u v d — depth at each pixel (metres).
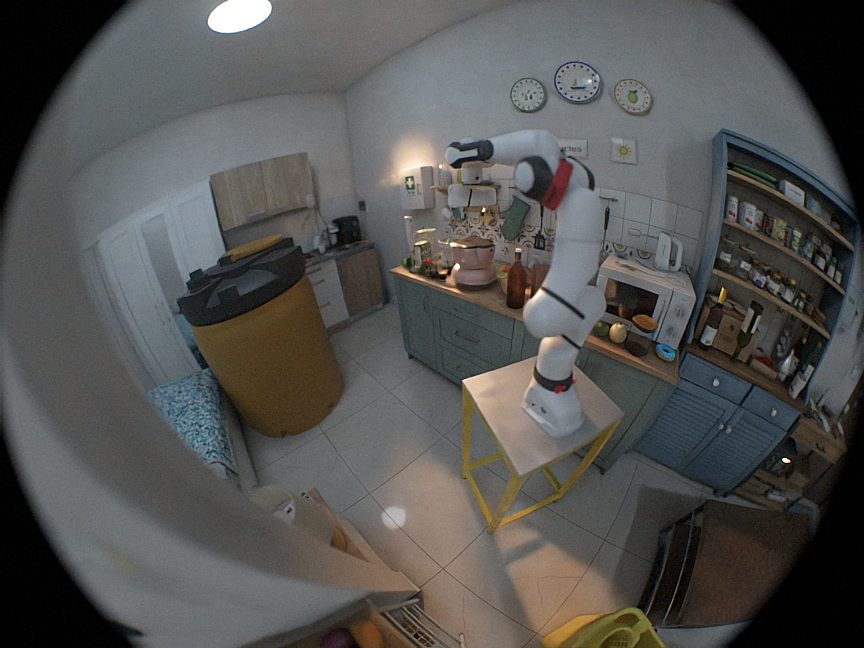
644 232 0.988
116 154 0.708
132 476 0.057
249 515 0.182
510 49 0.924
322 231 2.766
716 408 0.661
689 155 0.605
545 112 1.062
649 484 0.953
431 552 0.926
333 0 0.559
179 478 0.108
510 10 0.710
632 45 0.449
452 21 0.953
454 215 1.823
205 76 0.768
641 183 0.889
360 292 2.810
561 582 0.663
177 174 1.369
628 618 0.249
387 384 2.027
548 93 0.976
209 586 0.074
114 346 0.090
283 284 1.297
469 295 1.367
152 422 0.111
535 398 0.710
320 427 1.666
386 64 1.581
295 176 2.049
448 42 1.126
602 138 0.922
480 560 0.862
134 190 1.061
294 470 1.345
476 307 1.376
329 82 1.794
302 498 0.496
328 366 1.766
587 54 0.665
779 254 0.347
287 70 1.271
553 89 0.940
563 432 0.636
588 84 0.782
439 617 0.611
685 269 0.870
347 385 2.041
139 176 1.045
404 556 0.910
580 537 0.847
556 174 0.437
